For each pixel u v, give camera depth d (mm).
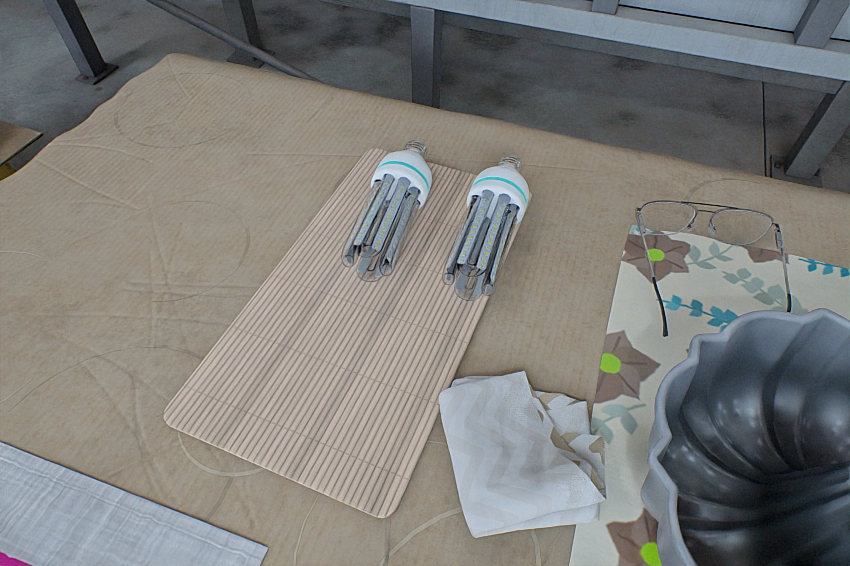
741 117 2046
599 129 1992
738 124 2018
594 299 531
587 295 534
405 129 700
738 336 404
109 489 412
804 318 394
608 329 508
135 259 557
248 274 546
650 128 1998
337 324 504
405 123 708
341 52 2311
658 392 358
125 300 524
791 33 1293
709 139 1960
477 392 446
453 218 593
